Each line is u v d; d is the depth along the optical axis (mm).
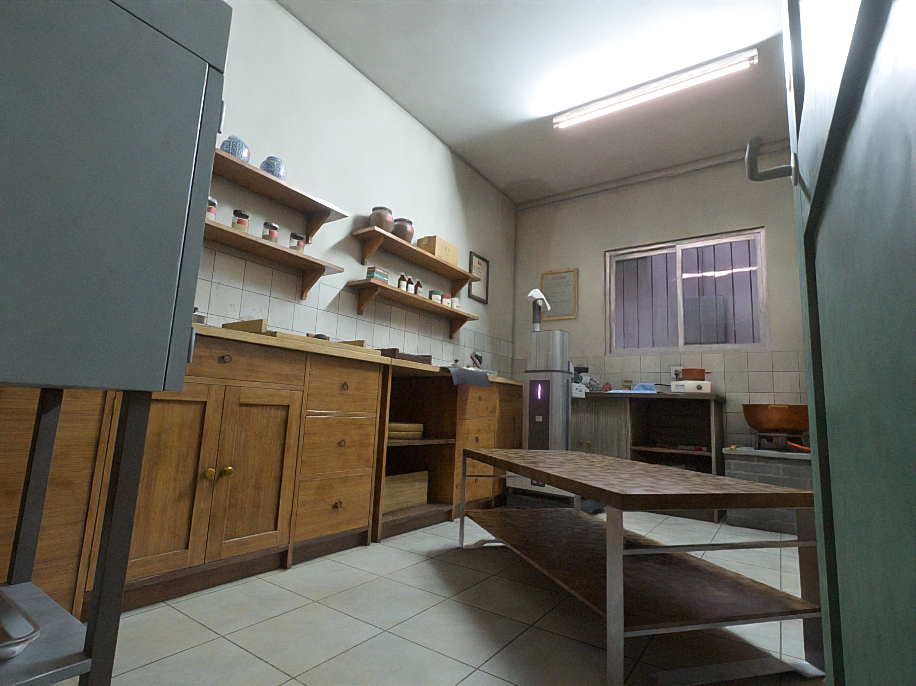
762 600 1203
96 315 781
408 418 2884
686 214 3807
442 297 3432
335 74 2821
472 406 2824
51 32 749
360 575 1701
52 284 735
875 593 364
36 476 1079
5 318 688
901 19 243
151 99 867
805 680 1132
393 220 2936
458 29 2622
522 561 1952
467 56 2818
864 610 408
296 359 1806
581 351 4141
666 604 1147
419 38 2699
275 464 1718
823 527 603
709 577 1363
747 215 3553
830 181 506
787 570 1998
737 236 3613
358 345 2257
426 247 3299
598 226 4225
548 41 2677
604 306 4084
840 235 431
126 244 822
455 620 1370
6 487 1118
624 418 3279
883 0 293
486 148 3786
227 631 1241
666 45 2666
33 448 1084
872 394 342
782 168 712
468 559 1945
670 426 3601
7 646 733
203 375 1510
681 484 1258
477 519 1969
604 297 4097
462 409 2733
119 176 818
